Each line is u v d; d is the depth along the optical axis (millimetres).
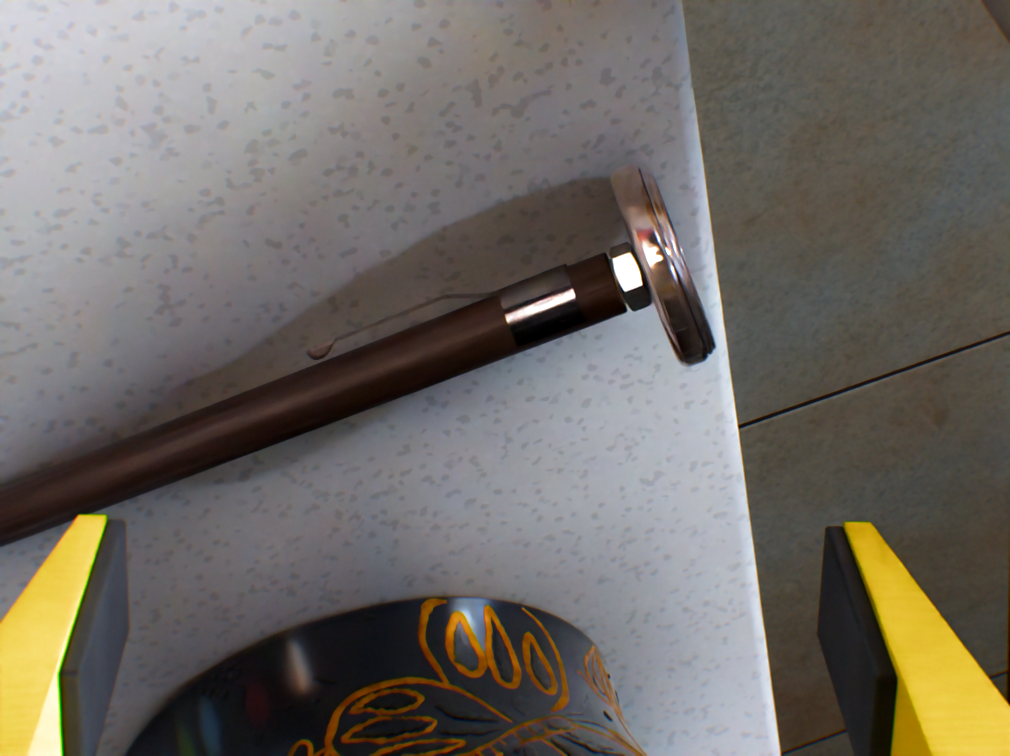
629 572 388
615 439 361
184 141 291
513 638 377
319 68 289
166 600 355
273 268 311
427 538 364
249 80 287
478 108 302
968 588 2202
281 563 357
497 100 302
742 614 408
